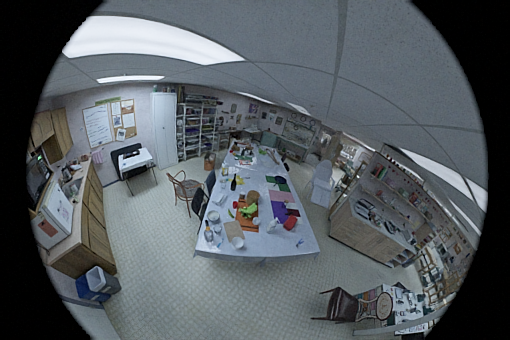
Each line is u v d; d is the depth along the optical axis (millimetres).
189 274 1153
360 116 934
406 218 1339
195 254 986
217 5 122
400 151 997
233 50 476
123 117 1408
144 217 1533
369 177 1882
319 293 1212
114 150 1479
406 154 893
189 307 782
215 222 1271
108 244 735
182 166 3117
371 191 1907
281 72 729
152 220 1568
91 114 707
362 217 1734
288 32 239
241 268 1459
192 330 539
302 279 1431
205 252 968
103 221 896
